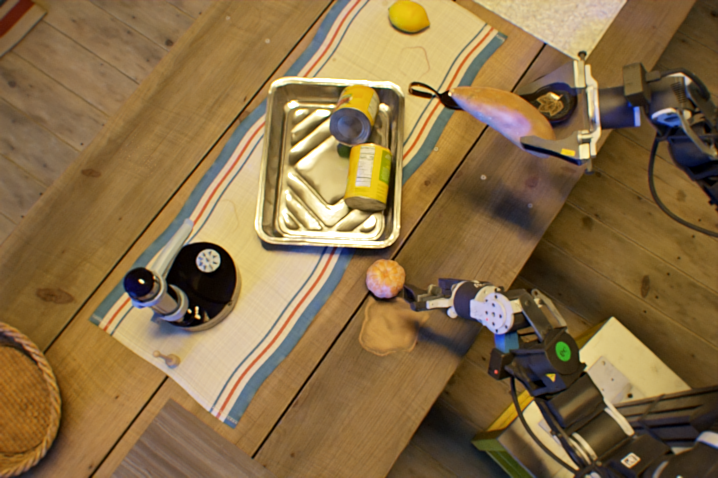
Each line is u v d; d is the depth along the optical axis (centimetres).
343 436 122.9
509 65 143.1
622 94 96.6
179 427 123.2
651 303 206.4
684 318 205.2
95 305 129.4
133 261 131.7
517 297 101.3
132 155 137.6
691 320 205.0
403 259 131.8
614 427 100.2
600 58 143.5
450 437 195.9
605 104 97.1
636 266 209.5
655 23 145.8
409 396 124.8
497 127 102.8
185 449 122.2
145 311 128.9
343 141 130.6
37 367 125.6
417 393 124.9
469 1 147.3
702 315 205.4
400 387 125.2
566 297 207.0
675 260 210.0
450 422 197.0
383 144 137.7
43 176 217.6
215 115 140.0
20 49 230.0
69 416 123.8
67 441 122.7
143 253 132.0
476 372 200.9
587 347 155.8
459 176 136.4
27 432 122.5
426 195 135.3
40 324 128.4
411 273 131.0
